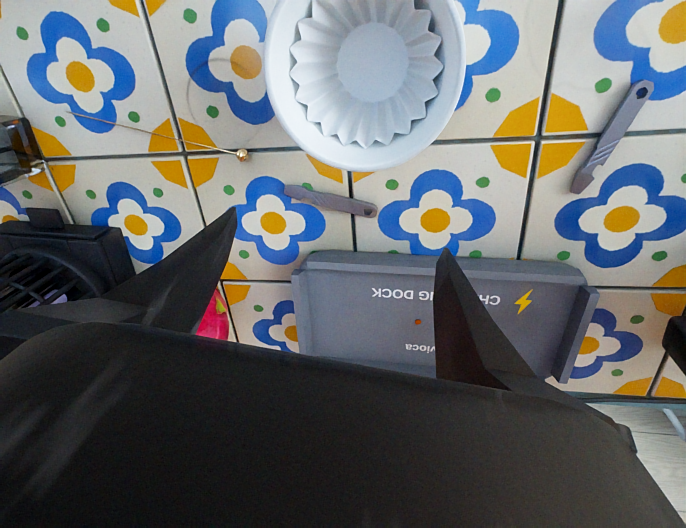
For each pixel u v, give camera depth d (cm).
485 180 30.2
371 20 25.1
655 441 106.3
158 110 31.6
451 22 19.2
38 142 34.9
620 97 26.1
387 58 26.2
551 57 25.9
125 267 39.1
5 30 30.4
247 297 40.1
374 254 34.2
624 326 34.8
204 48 28.6
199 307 14.3
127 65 30.2
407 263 32.8
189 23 28.0
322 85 25.9
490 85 26.9
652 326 34.3
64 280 41.6
